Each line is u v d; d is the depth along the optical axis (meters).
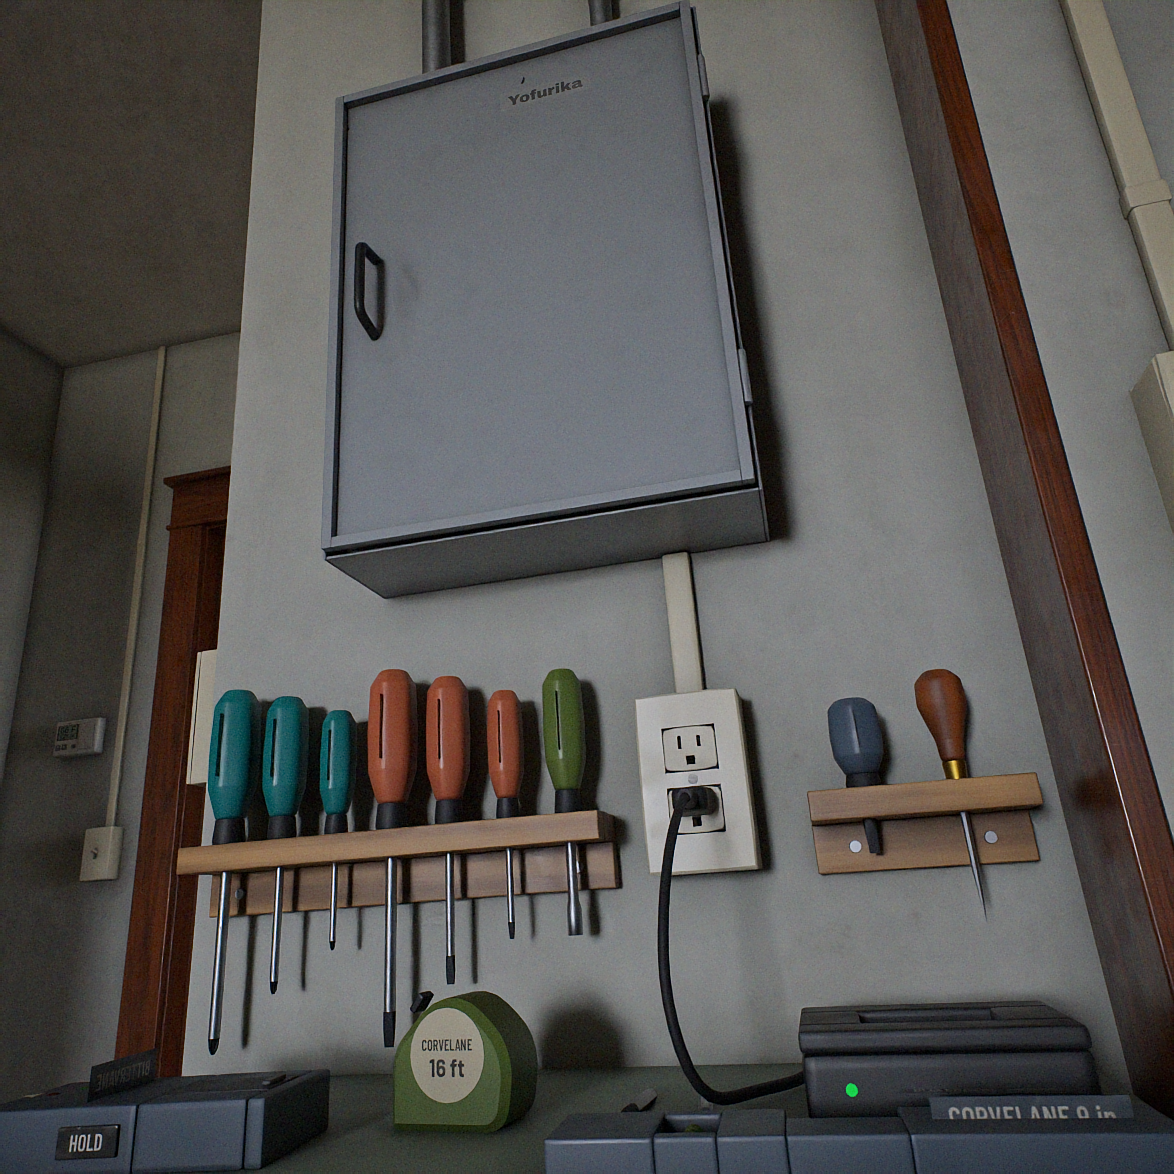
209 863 0.621
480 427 0.623
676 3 0.691
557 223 0.662
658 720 0.587
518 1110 0.437
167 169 1.927
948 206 0.615
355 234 0.709
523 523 0.628
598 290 0.635
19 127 1.810
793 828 0.584
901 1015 0.447
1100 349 0.521
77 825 2.105
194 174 1.944
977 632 0.594
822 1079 0.392
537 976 0.595
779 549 0.645
